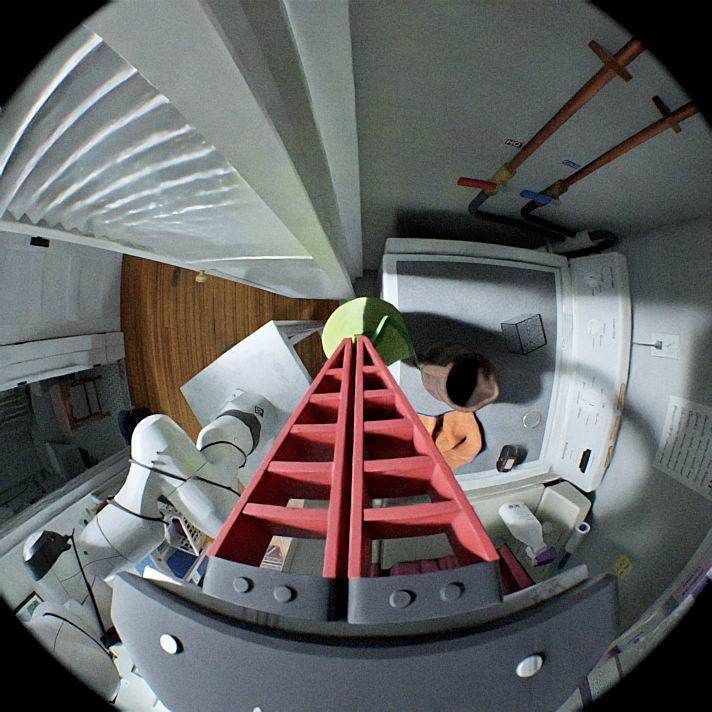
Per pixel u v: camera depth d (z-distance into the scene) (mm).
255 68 60
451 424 602
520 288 560
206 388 690
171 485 306
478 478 640
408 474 71
